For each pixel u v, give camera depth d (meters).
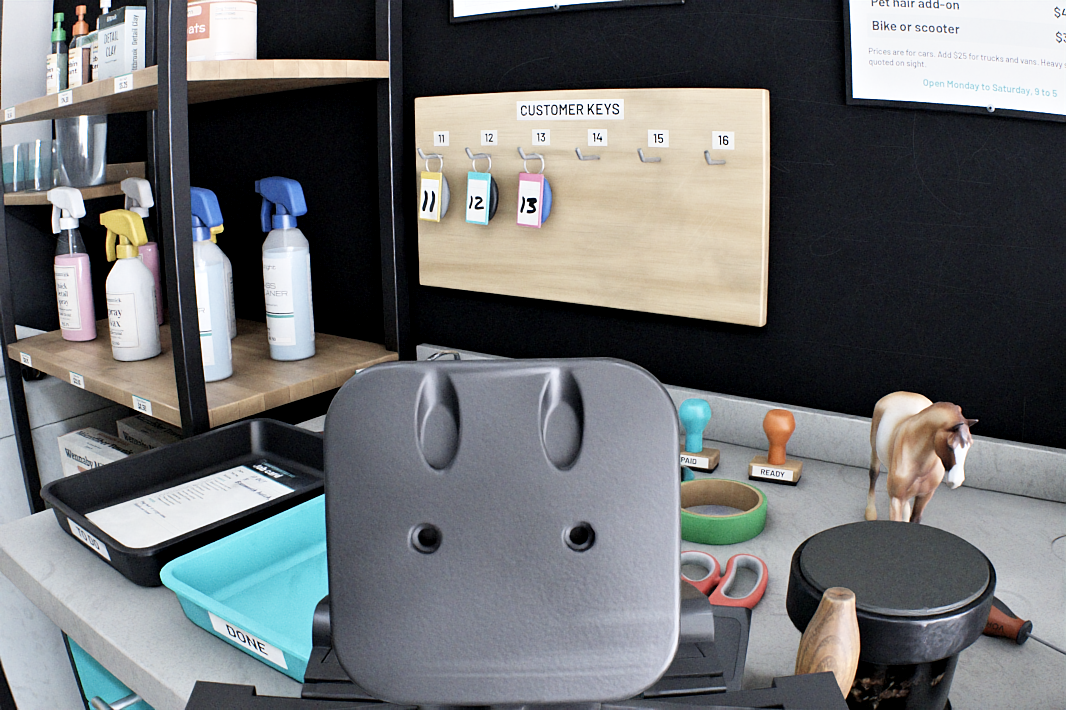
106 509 0.760
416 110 1.105
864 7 0.766
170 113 0.856
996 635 0.535
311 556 0.697
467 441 0.118
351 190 1.223
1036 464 0.743
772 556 0.688
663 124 0.913
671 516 0.117
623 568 0.116
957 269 0.775
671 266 0.943
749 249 0.886
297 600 0.627
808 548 0.447
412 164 1.148
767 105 0.849
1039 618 0.546
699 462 0.867
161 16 0.838
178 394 0.939
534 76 1.012
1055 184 0.698
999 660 0.504
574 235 1.007
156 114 1.456
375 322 1.245
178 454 0.843
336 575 0.116
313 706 0.187
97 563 0.670
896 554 0.431
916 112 0.767
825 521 0.745
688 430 0.869
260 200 1.348
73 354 1.207
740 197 0.880
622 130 0.943
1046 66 0.671
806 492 0.809
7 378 1.296
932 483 0.600
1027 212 0.721
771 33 0.836
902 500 0.604
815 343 0.880
